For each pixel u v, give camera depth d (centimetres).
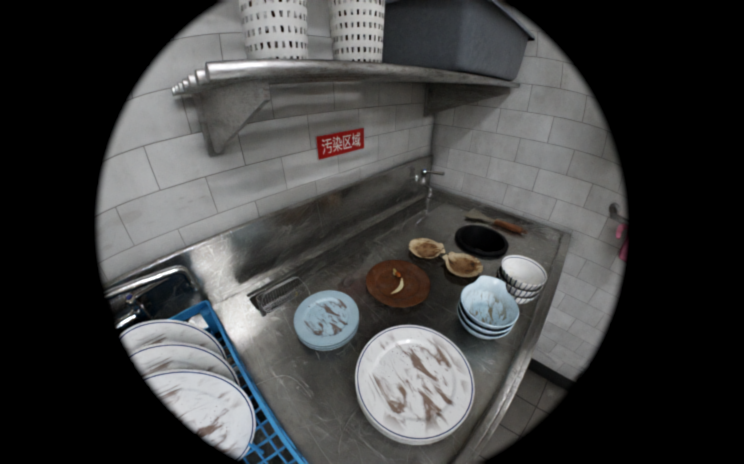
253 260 66.6
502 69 58.4
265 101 24.5
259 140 57.3
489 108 89.1
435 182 121.9
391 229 108.9
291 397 42.9
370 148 86.2
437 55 46.4
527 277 59.8
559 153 77.2
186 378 28.3
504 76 62.5
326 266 86.3
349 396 43.3
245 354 50.5
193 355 33.2
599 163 67.9
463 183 110.8
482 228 92.1
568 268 88.6
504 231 91.7
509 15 42.9
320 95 64.1
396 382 42.4
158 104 39.4
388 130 89.3
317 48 57.7
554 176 81.3
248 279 67.7
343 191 81.8
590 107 63.1
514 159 90.0
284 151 63.2
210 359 34.7
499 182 98.1
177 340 36.1
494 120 89.7
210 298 60.9
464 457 30.7
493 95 79.3
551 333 103.3
